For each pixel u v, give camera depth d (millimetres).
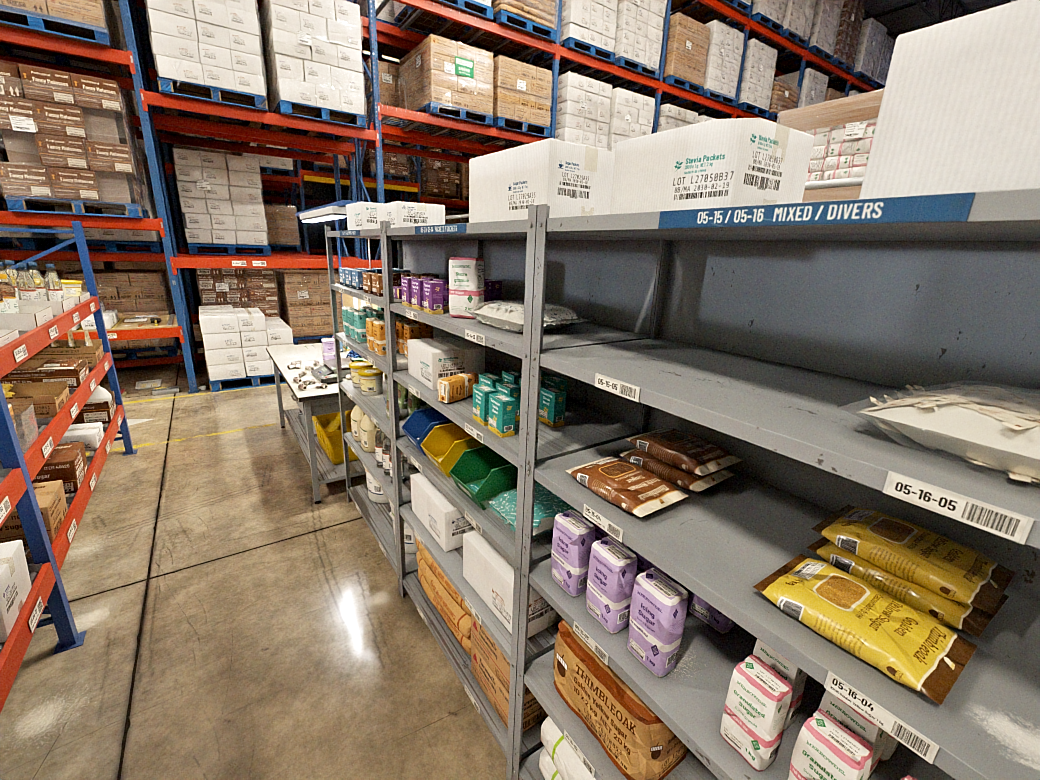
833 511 1067
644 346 1266
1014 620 756
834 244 993
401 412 2572
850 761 688
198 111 5005
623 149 970
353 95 5727
